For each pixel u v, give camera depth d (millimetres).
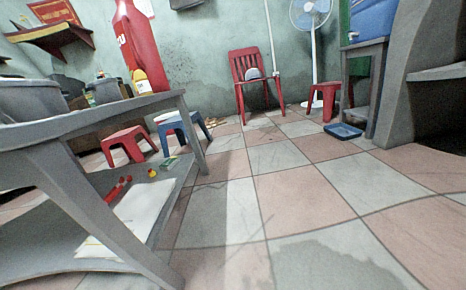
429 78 360
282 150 784
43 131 109
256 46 1446
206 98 1725
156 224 327
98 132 1462
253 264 314
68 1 1176
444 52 384
